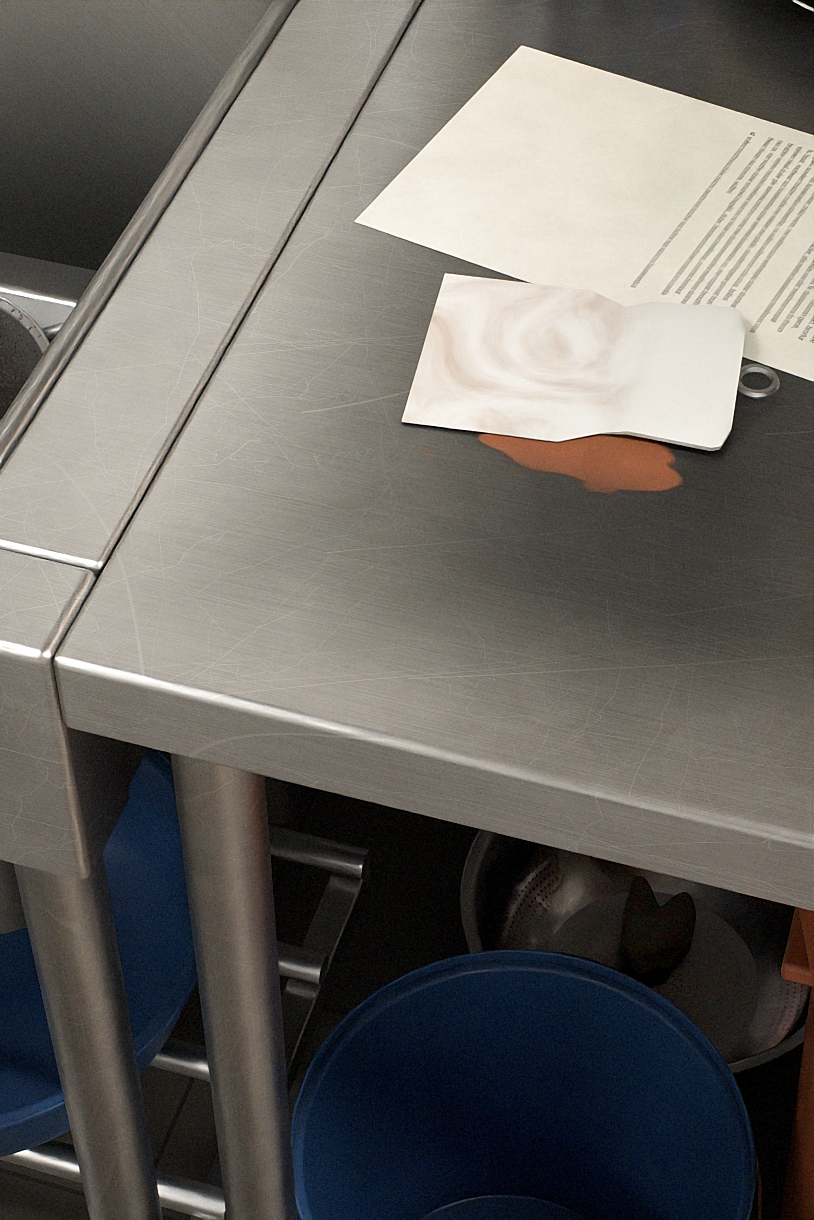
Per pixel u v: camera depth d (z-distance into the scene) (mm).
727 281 945
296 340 918
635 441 875
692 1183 1423
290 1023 1473
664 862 772
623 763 763
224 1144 1096
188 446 874
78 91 1251
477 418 882
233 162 1004
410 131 1021
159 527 842
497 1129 1528
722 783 757
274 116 1029
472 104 1035
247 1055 1025
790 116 1030
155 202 984
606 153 1009
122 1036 1034
